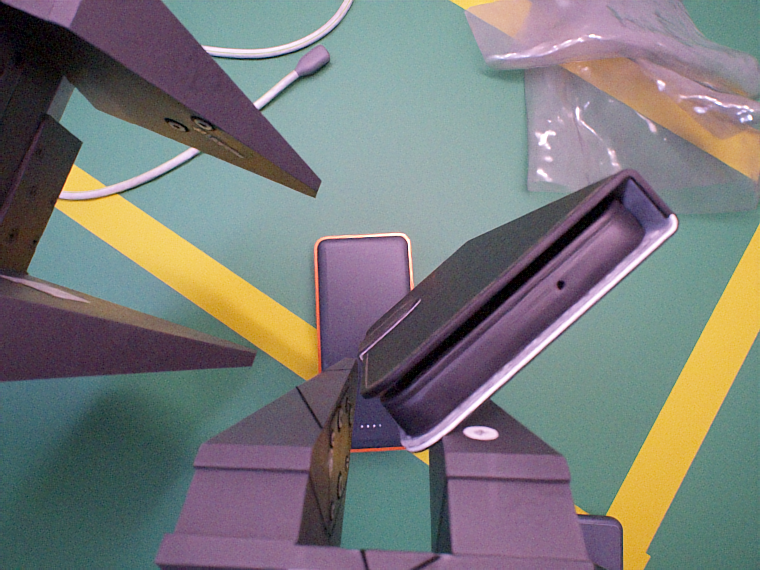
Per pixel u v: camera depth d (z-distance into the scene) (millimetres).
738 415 355
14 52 125
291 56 395
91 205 378
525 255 108
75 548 344
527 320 109
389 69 393
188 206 378
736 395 357
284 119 387
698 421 354
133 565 342
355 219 376
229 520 91
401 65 393
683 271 370
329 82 392
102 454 353
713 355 361
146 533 345
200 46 135
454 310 116
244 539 85
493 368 109
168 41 128
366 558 82
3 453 353
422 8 400
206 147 171
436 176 381
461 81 391
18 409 357
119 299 368
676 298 367
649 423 354
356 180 380
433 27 398
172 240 374
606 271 109
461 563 81
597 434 354
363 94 390
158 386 359
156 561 83
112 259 372
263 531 89
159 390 359
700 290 368
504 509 91
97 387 359
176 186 380
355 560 82
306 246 373
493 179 380
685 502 347
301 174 171
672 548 343
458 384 109
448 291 153
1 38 119
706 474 349
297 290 369
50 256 373
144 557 343
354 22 399
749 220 375
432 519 140
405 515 346
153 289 369
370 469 351
